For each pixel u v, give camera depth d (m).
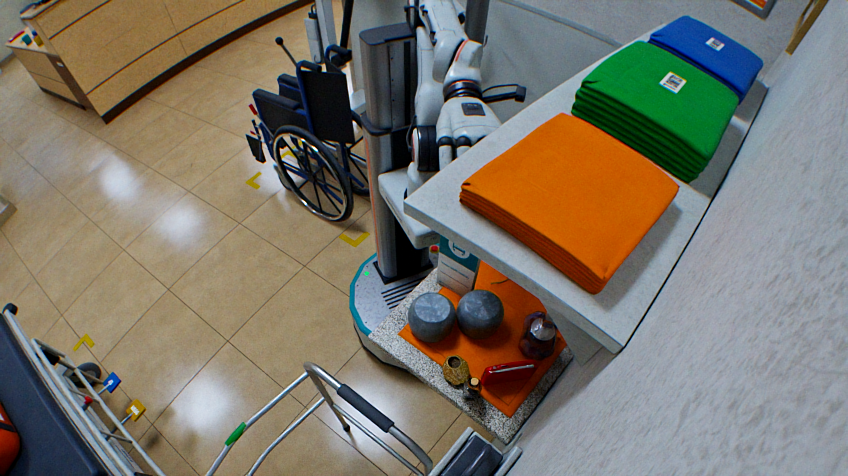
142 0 1.808
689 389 0.151
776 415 0.083
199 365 1.854
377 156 1.008
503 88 1.622
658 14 0.889
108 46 1.926
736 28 0.747
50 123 2.558
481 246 0.383
